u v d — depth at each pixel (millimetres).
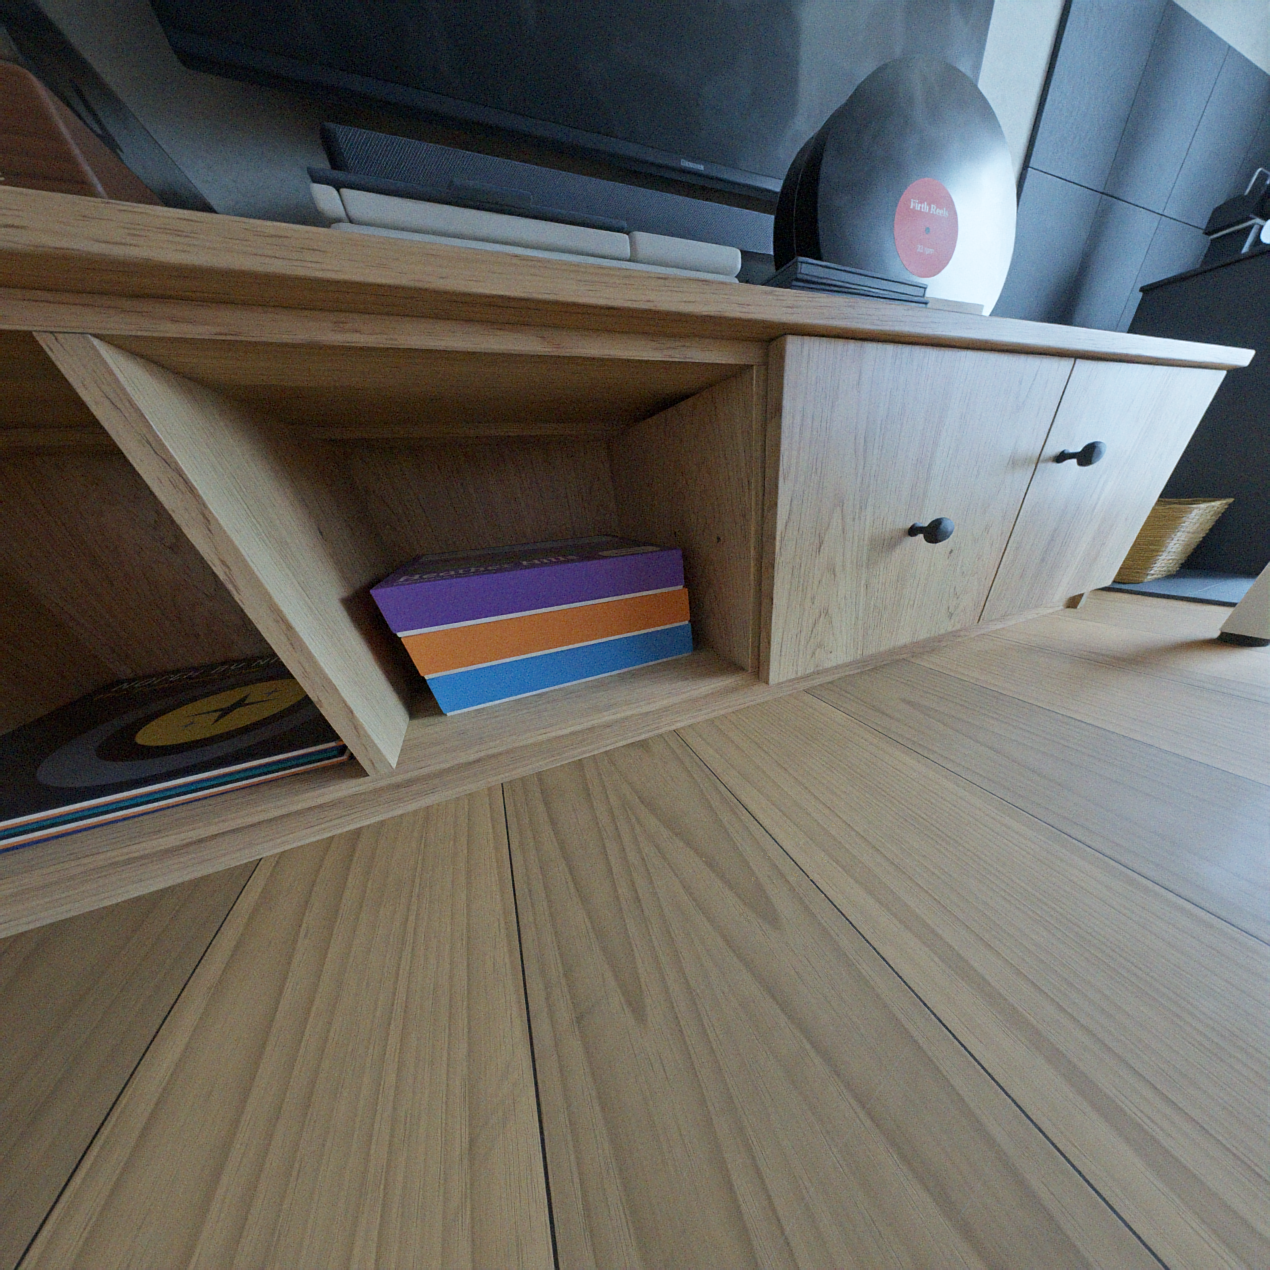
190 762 296
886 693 477
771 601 369
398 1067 188
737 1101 170
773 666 410
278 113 381
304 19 326
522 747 367
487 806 348
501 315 209
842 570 386
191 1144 170
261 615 233
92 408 175
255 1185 158
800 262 246
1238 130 845
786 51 454
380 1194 153
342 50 340
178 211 144
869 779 344
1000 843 276
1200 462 792
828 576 382
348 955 238
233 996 222
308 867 301
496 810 343
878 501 364
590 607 396
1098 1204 140
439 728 366
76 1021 216
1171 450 540
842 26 464
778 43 448
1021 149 688
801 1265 133
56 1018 218
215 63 321
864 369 297
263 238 154
